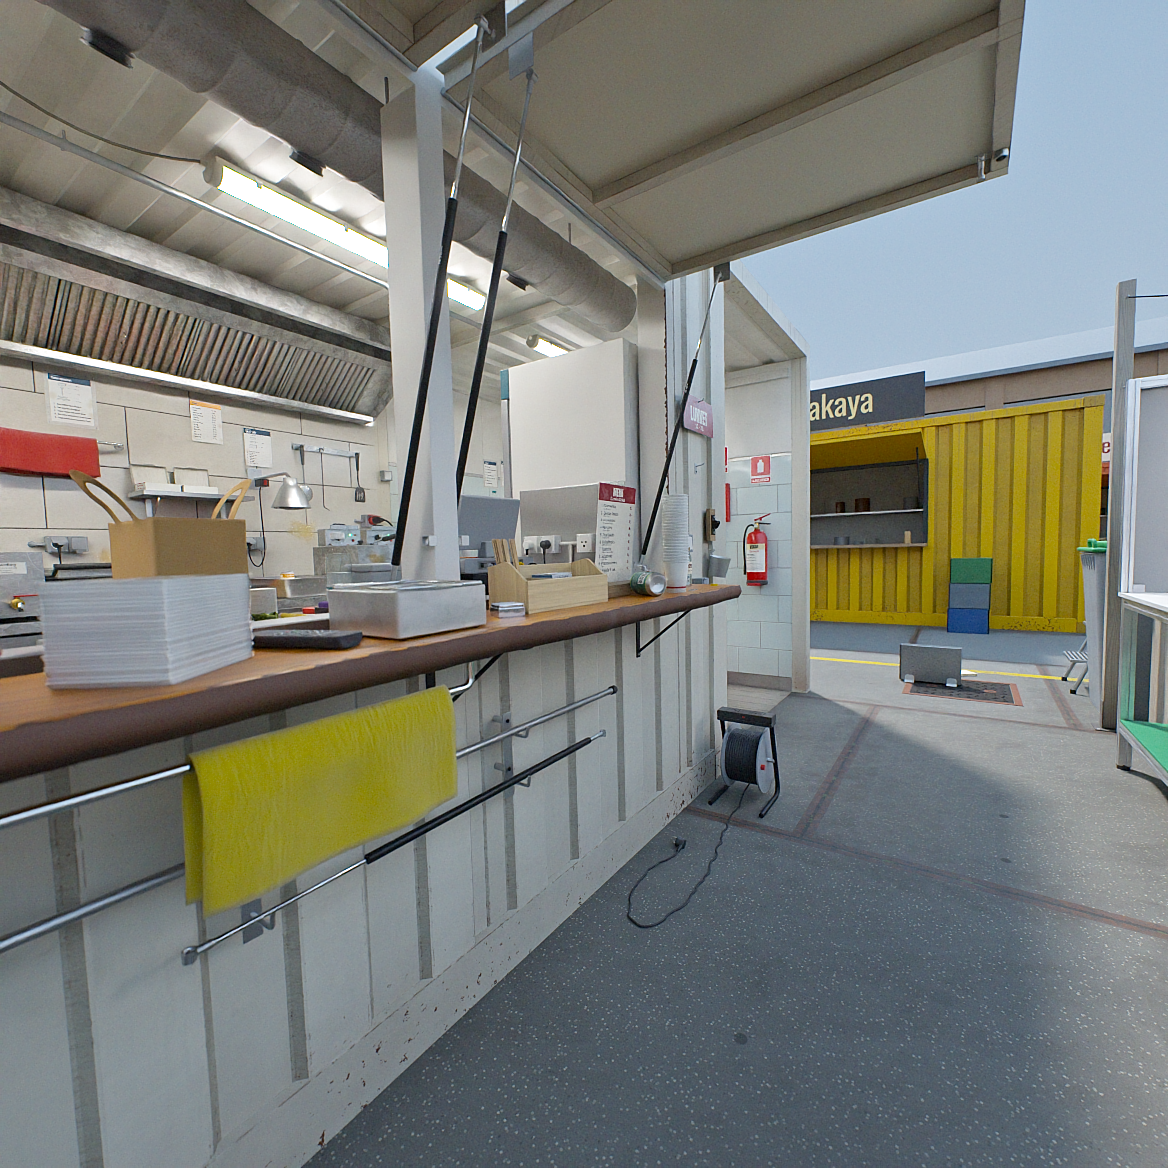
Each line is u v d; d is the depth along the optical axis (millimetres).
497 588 1238
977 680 4256
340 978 1040
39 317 2341
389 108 1187
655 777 2124
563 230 2277
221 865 617
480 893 1364
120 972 768
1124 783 2420
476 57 998
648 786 2078
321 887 1006
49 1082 723
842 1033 1219
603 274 2262
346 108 1332
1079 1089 1082
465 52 1138
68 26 1382
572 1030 1244
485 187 1712
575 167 1488
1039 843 1960
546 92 1242
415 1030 1178
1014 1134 1003
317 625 992
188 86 1184
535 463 2359
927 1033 1213
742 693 4059
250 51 1160
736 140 1354
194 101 1608
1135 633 2502
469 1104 1082
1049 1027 1220
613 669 1859
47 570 2178
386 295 2806
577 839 1676
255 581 2913
